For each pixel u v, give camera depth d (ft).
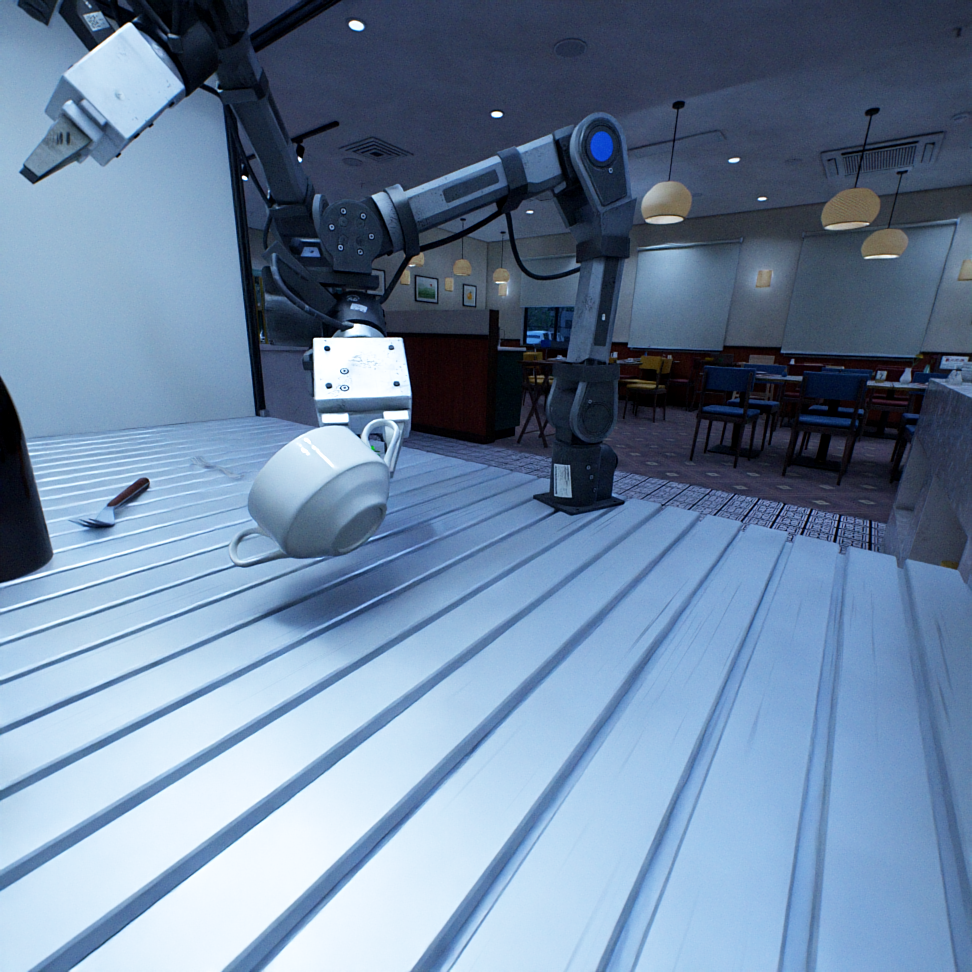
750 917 0.607
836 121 13.977
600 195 1.674
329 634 1.151
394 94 10.336
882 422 19.271
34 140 2.781
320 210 2.366
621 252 1.809
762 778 0.804
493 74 9.427
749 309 24.131
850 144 15.484
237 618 1.203
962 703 0.995
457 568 1.506
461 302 31.925
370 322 1.563
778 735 0.896
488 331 14.419
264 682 0.986
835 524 9.313
